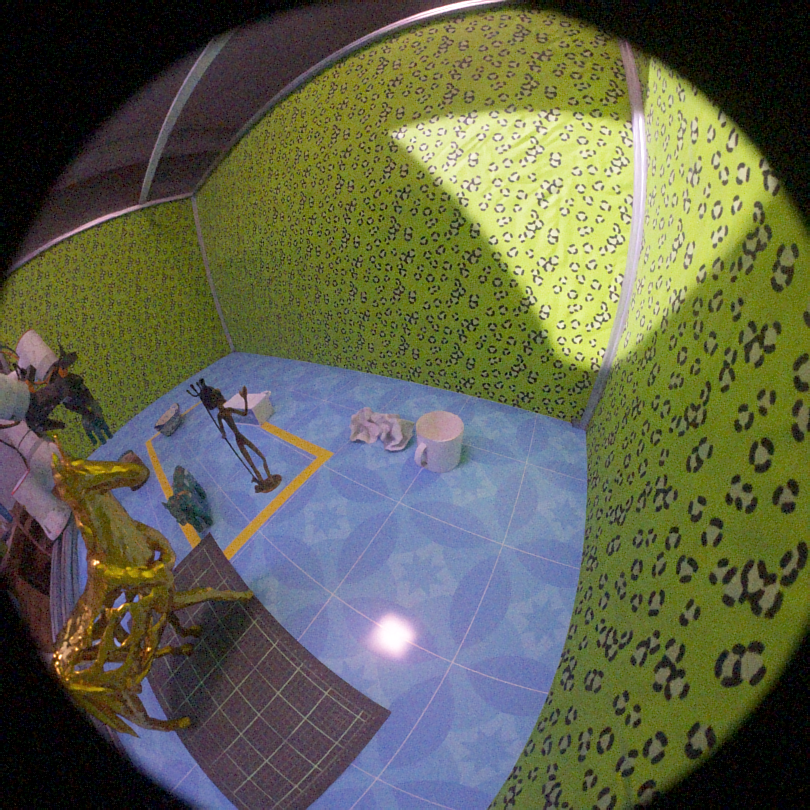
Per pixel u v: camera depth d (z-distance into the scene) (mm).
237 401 610
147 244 540
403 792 77
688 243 117
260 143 371
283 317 854
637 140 118
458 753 120
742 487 65
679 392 163
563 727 98
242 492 438
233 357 1176
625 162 168
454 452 437
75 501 69
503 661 211
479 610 270
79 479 74
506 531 361
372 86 209
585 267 343
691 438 134
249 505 414
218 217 652
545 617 247
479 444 521
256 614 253
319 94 233
